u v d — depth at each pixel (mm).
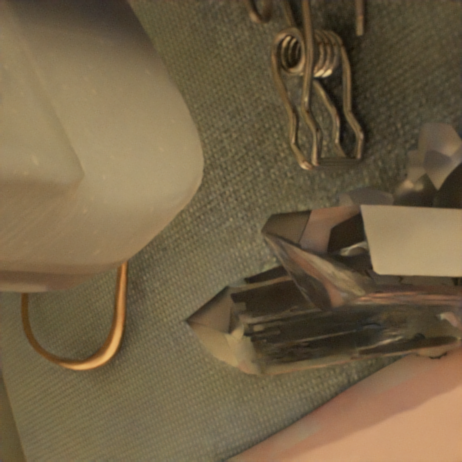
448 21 205
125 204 75
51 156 67
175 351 273
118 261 80
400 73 215
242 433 257
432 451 215
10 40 72
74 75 79
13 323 329
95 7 88
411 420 218
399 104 216
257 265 249
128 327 286
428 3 208
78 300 302
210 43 254
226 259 256
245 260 252
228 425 261
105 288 292
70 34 82
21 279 76
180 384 273
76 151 72
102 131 77
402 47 214
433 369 213
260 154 245
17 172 64
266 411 251
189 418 271
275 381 248
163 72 91
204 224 261
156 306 277
